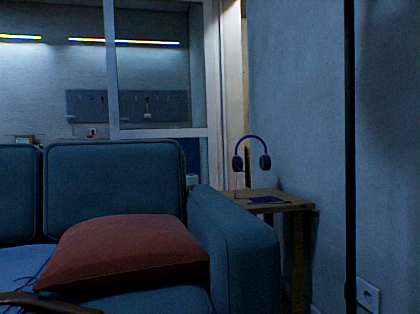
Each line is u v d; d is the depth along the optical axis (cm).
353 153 67.6
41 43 402.9
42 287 66.5
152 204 119.5
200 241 94.0
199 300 71.9
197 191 125.5
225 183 299.4
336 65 105.6
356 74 95.8
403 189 79.8
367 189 93.1
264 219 153.7
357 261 99.0
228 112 301.7
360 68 93.9
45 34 403.5
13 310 65.0
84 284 70.5
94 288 72.6
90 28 415.3
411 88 76.1
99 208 114.9
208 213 90.5
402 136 79.4
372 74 89.0
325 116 113.4
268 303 69.1
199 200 109.3
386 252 86.5
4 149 112.9
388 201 85.0
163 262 76.2
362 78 93.2
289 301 147.4
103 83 422.1
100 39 405.7
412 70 75.6
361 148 94.9
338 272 109.5
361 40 92.9
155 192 120.5
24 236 109.9
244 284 67.6
